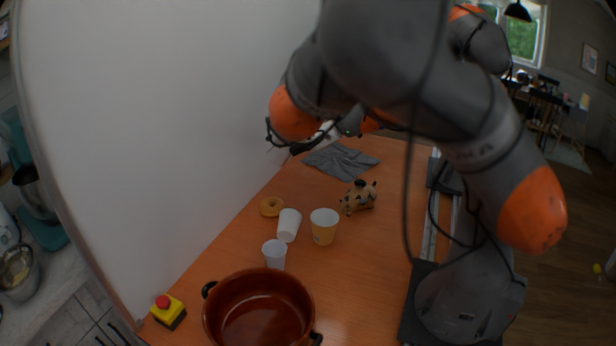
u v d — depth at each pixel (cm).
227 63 81.9
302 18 118.0
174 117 68.4
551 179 36.2
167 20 56.6
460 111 30.0
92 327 63.4
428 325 64.0
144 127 60.3
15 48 25.4
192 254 87.4
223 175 94.7
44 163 37.7
